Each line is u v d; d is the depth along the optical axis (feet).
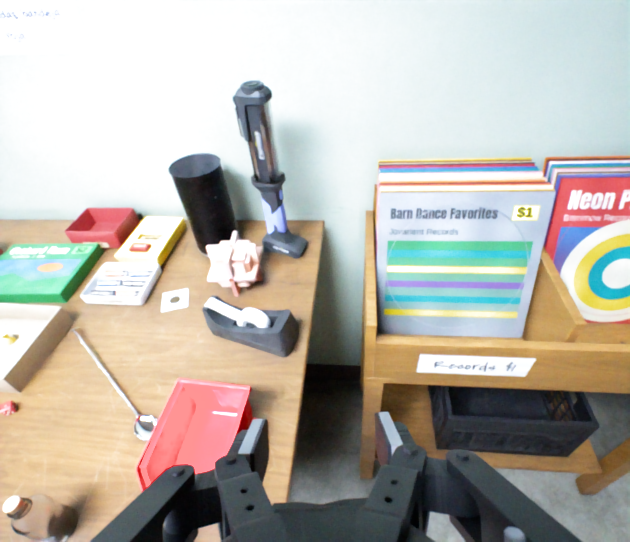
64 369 2.048
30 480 1.629
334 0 1.965
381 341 2.143
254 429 0.562
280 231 2.529
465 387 3.894
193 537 0.436
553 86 2.163
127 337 2.189
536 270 2.350
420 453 0.460
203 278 2.528
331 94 2.296
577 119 2.279
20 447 1.740
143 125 2.539
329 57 2.154
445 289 2.465
